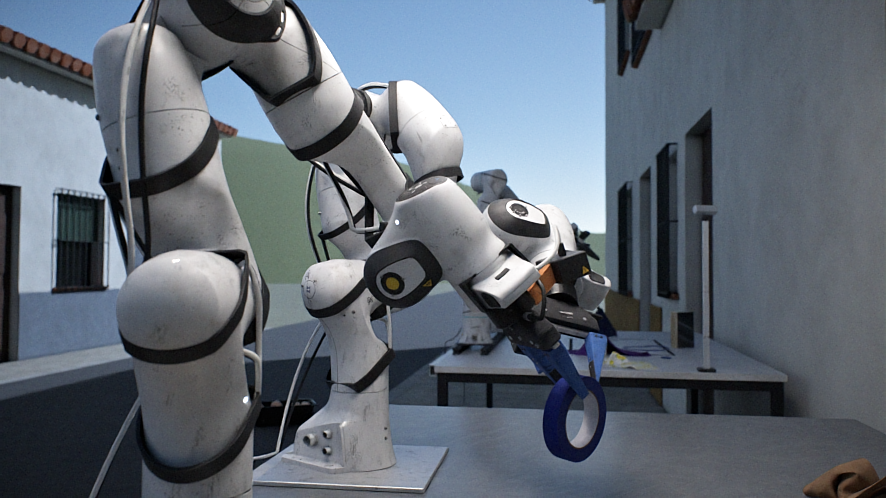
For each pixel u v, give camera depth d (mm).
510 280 911
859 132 2293
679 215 5627
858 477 1207
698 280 5348
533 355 1029
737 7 3831
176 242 803
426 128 1318
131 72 748
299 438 1449
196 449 734
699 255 5353
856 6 2316
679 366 2961
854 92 2332
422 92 1370
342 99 919
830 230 2535
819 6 2641
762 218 3369
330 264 1371
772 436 1726
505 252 960
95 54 767
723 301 4152
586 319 1165
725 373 2766
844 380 2413
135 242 755
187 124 763
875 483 1148
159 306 665
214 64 856
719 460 1505
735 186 3875
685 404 5368
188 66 790
